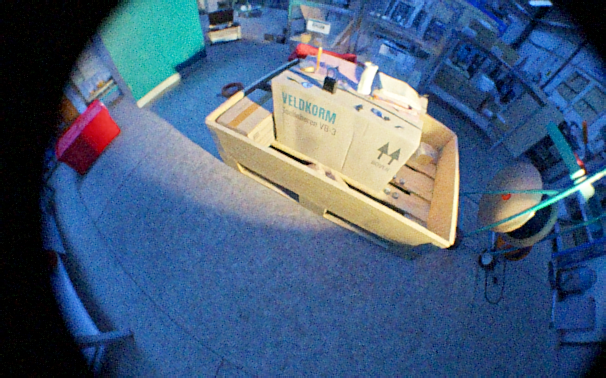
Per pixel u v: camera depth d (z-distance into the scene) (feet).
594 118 3.427
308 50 4.633
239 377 1.690
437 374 2.192
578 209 4.157
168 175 2.621
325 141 2.402
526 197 1.977
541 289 3.498
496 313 2.893
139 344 1.359
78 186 1.760
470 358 2.382
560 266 4.240
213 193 2.727
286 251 2.645
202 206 2.590
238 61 4.594
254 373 1.777
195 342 1.732
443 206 2.587
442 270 3.070
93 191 1.919
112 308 1.384
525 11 6.718
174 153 2.824
